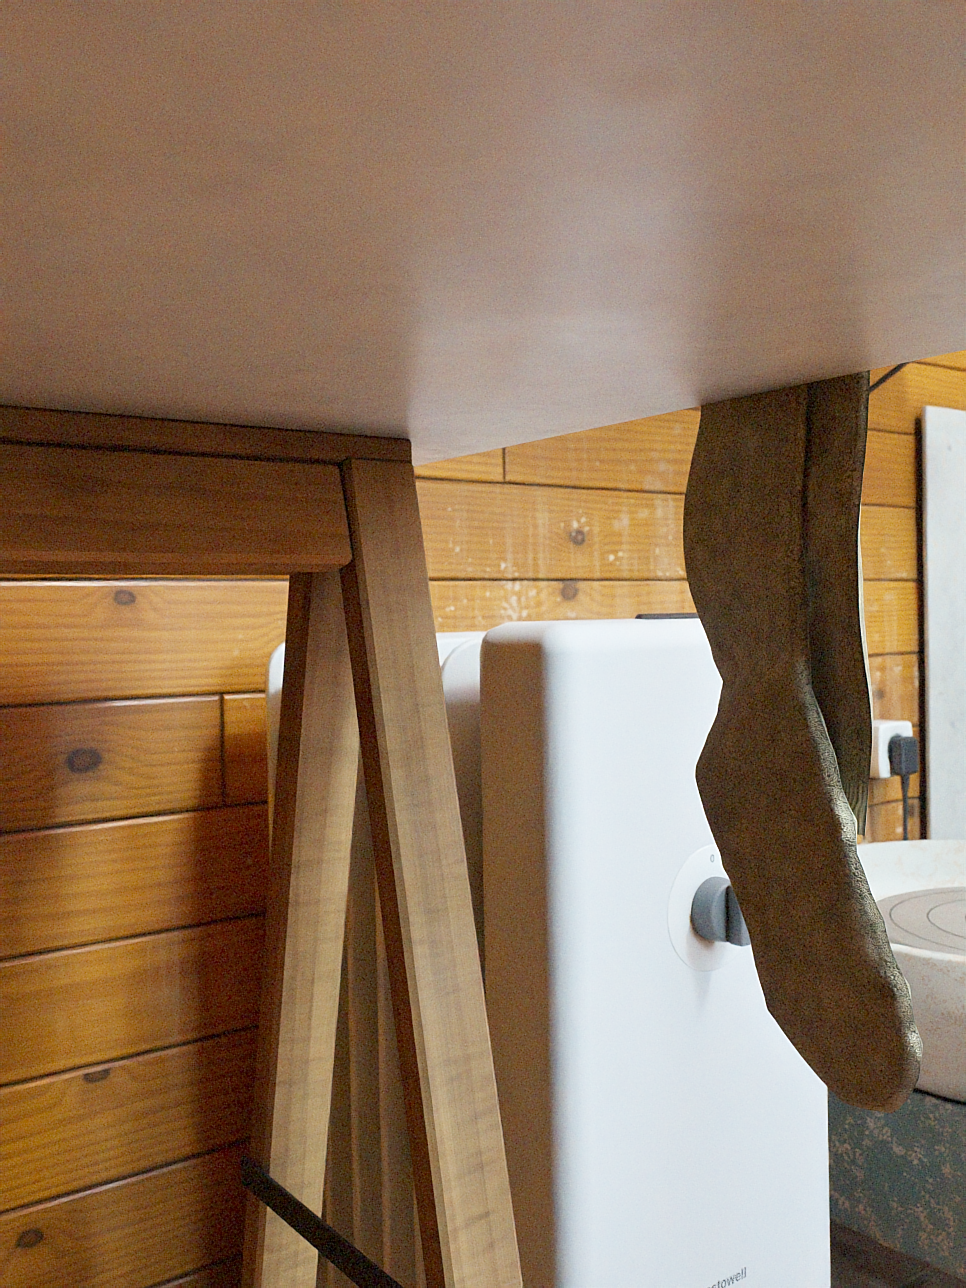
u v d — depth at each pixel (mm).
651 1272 688
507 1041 691
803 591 474
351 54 187
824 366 435
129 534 497
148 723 948
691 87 201
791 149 229
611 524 1236
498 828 692
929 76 199
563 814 653
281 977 642
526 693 667
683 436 1296
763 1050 743
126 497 500
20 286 311
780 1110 753
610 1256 669
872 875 1190
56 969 908
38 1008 900
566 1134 657
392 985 544
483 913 747
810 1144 770
